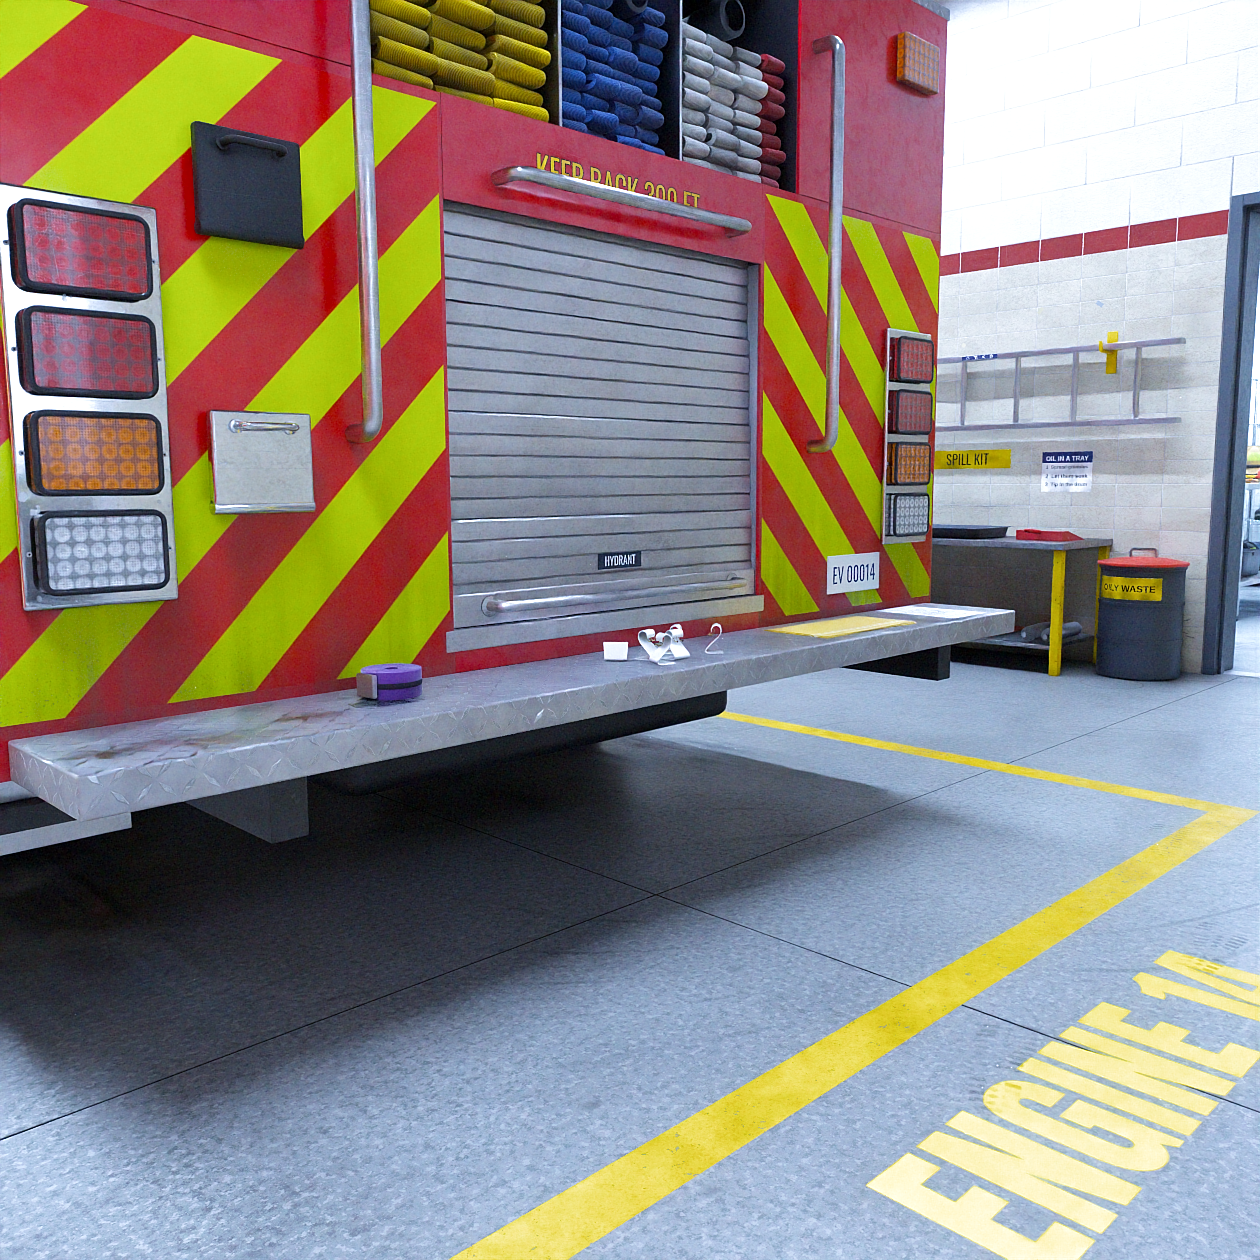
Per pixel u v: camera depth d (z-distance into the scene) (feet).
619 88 7.569
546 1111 5.408
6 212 4.953
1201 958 7.091
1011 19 18.526
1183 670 17.542
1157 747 12.636
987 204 19.125
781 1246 4.449
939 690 16.100
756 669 7.558
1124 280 17.628
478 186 6.746
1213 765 11.836
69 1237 4.526
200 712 5.789
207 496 5.748
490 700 6.066
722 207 8.267
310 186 5.992
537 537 7.400
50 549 5.139
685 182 7.974
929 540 10.698
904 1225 4.570
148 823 10.011
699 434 8.428
